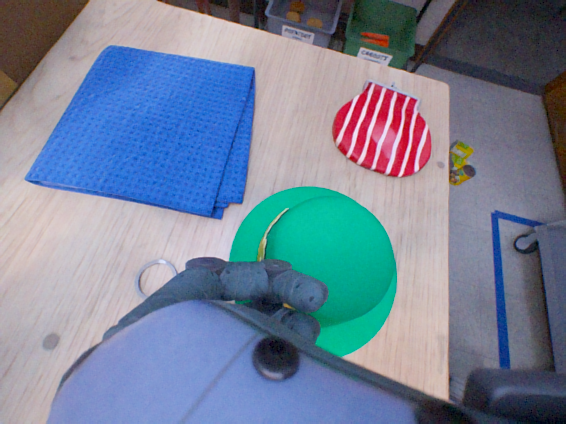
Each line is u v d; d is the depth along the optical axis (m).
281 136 0.223
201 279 0.076
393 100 0.238
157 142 0.194
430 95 0.261
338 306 0.124
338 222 0.136
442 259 0.200
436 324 0.182
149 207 0.188
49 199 0.182
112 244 0.176
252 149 0.215
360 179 0.217
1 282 0.161
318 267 0.126
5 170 0.186
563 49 1.768
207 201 0.181
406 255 0.198
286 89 0.242
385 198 0.213
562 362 0.872
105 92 0.204
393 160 0.217
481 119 1.447
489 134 1.414
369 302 0.127
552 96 1.502
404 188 0.218
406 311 0.183
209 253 0.181
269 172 0.209
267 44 0.260
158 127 0.199
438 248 0.203
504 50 1.690
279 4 1.322
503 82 1.574
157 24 0.252
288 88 0.243
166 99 0.209
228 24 0.263
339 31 1.500
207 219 0.190
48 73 0.218
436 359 0.174
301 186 0.208
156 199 0.178
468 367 0.982
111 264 0.172
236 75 0.220
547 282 0.984
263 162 0.212
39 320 0.156
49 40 0.224
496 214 1.237
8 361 0.148
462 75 1.558
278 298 0.092
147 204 0.187
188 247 0.181
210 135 0.201
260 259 0.156
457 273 1.110
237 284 0.089
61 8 0.227
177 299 0.063
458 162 1.234
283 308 0.096
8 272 0.163
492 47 1.687
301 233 0.133
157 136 0.196
